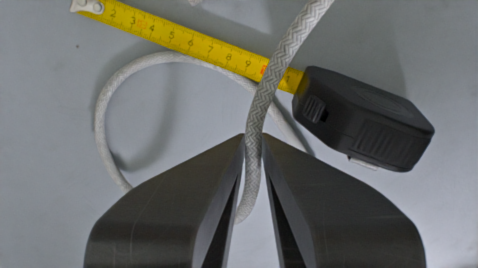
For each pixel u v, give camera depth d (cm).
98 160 23.8
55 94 22.4
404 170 17.2
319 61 20.6
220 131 22.5
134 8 19.5
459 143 21.7
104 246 7.1
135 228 7.3
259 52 20.6
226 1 19.8
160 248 7.1
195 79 21.5
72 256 26.9
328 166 10.5
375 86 20.9
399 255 7.0
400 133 16.3
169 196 8.7
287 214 9.7
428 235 24.1
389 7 19.3
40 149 23.9
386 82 20.7
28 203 25.5
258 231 24.9
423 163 22.3
